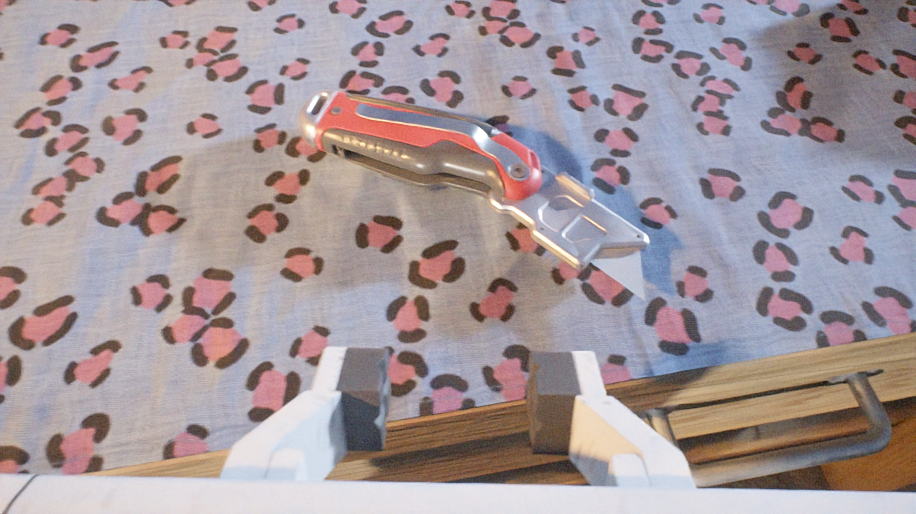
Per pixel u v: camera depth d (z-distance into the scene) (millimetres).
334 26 335
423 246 260
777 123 299
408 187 277
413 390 227
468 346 237
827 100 307
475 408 226
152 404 224
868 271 255
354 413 138
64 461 213
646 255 259
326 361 144
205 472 230
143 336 238
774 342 238
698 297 248
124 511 98
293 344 237
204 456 217
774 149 290
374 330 240
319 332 239
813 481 1027
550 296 248
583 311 245
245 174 280
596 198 274
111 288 249
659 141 292
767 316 244
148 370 231
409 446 248
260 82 312
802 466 309
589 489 103
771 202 274
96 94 306
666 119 300
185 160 285
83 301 246
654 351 236
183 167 282
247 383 228
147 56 321
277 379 229
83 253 258
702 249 260
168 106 303
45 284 250
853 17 341
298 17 339
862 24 338
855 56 325
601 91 310
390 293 249
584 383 138
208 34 331
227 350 235
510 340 238
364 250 259
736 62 322
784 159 287
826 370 262
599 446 131
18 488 102
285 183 278
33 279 251
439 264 256
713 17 341
